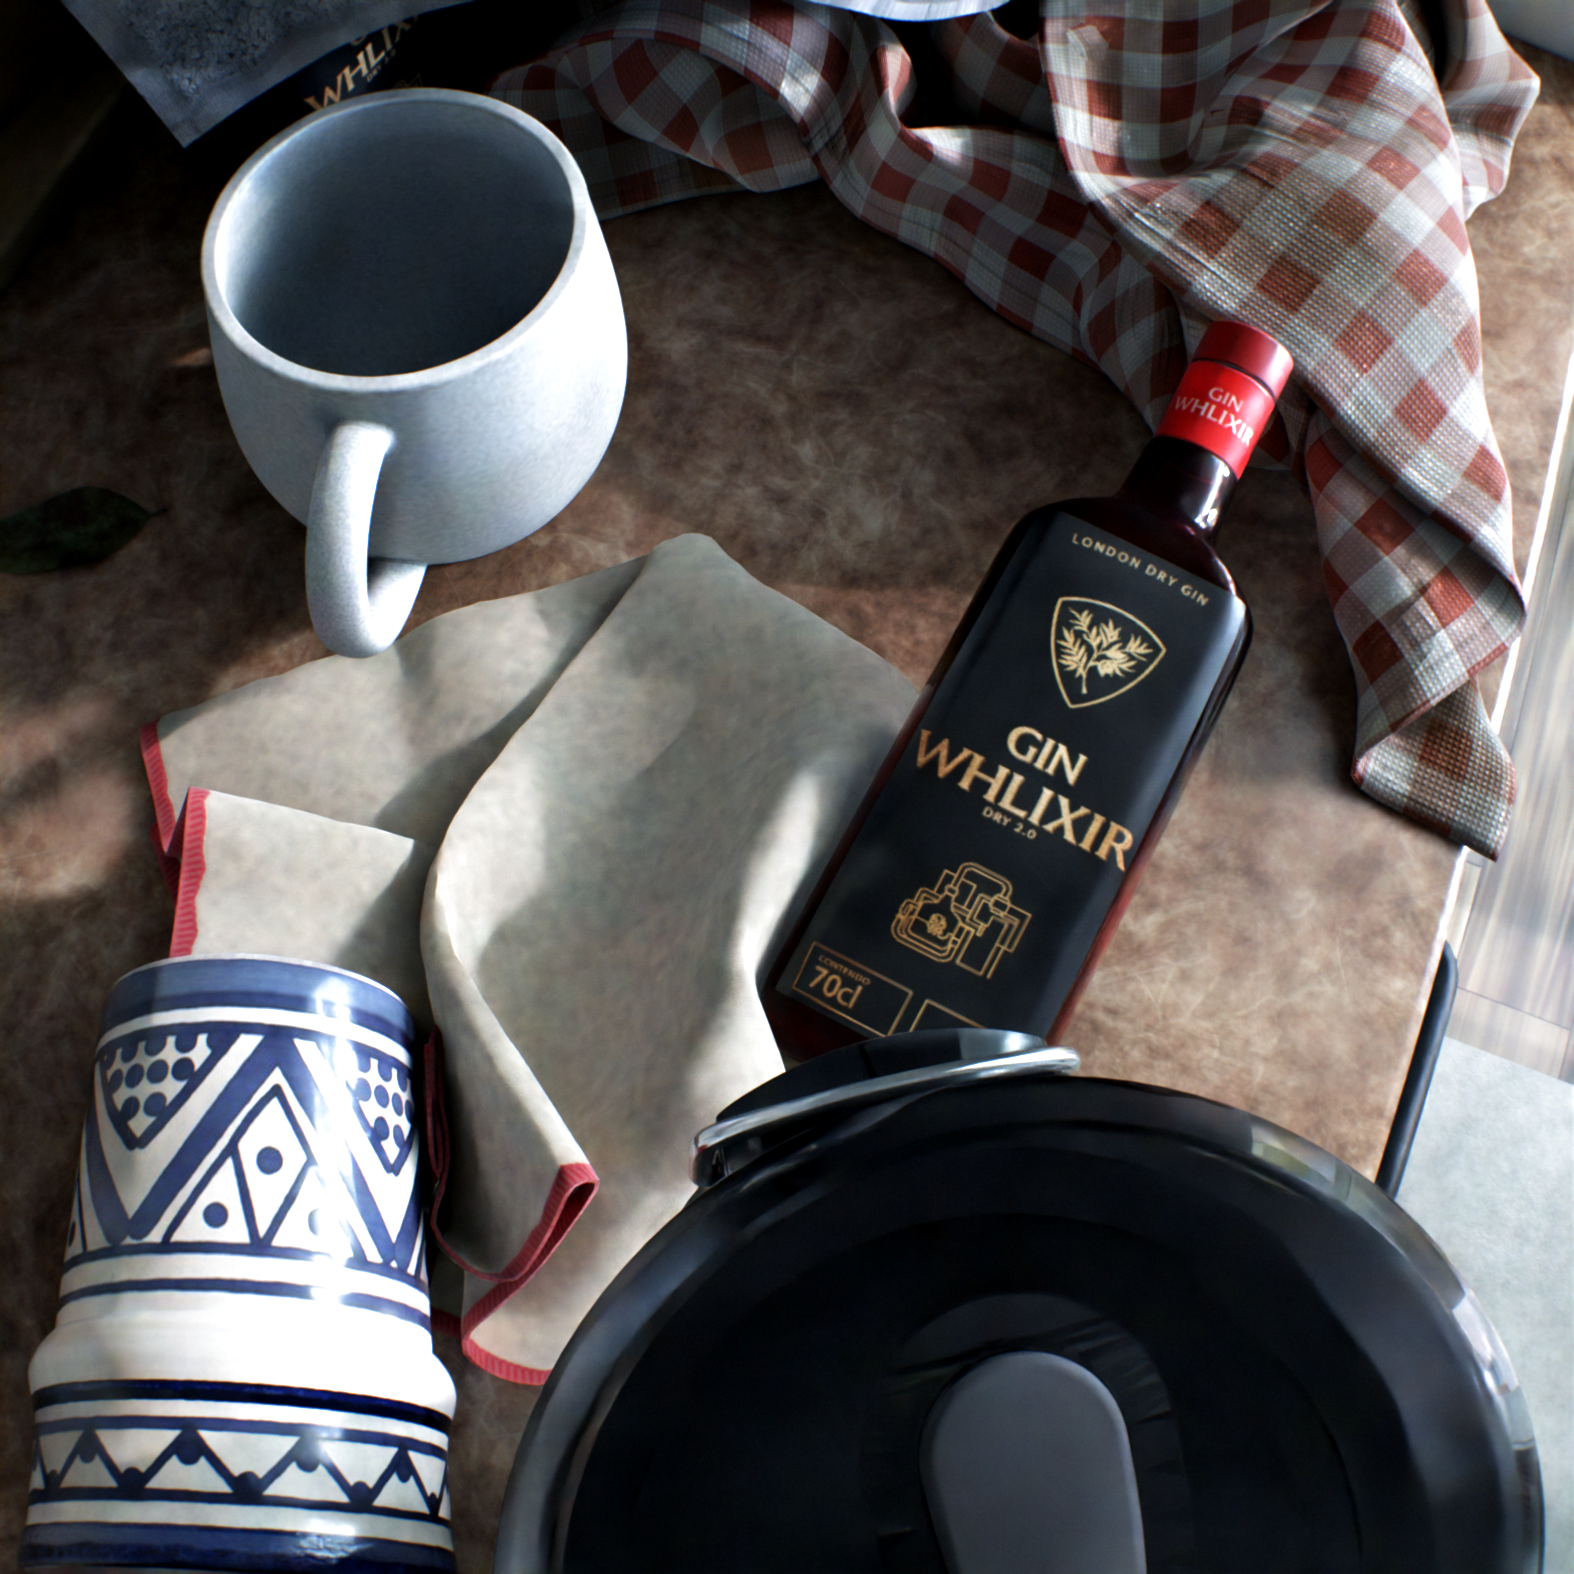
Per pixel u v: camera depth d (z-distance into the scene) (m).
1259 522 0.435
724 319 0.451
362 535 0.342
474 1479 0.351
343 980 0.333
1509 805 0.405
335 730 0.402
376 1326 0.305
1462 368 0.400
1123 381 0.431
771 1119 0.142
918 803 0.353
